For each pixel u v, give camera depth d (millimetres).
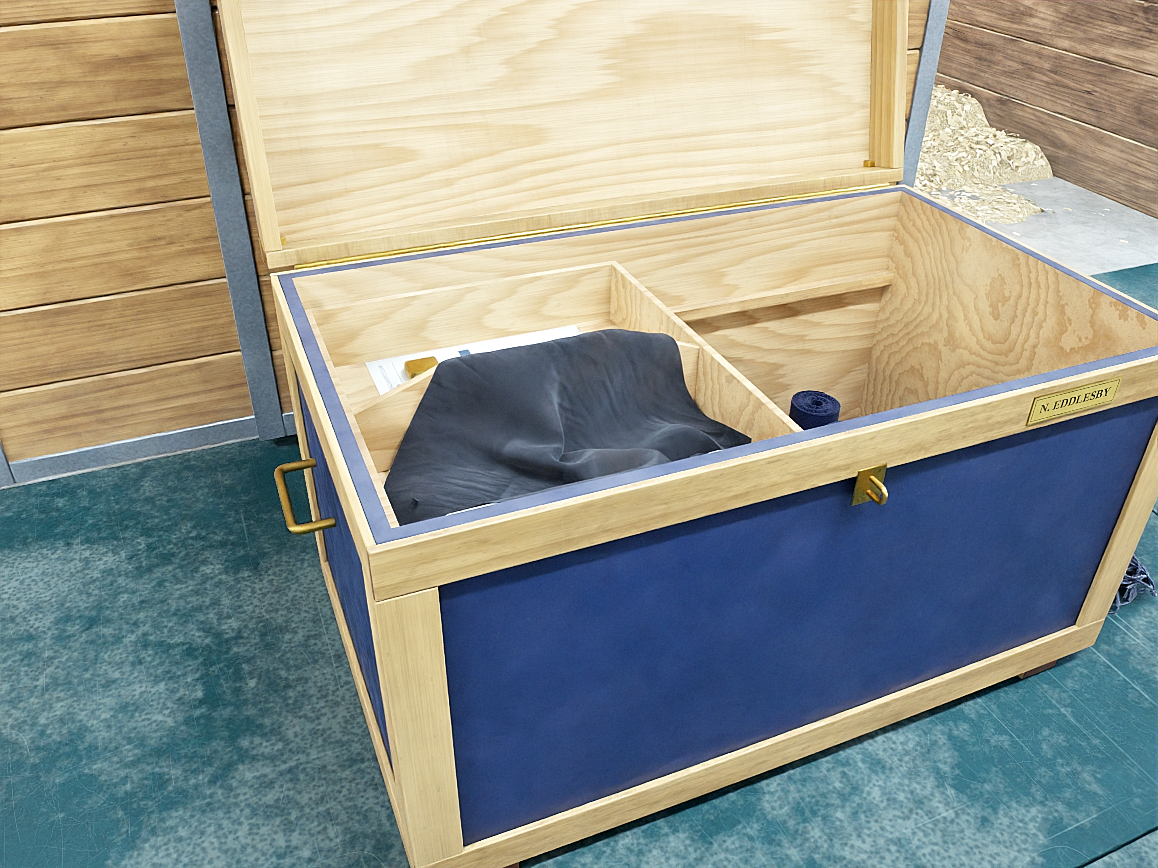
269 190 1091
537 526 754
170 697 1201
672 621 893
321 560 1317
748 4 1301
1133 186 2760
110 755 1124
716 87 1322
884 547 964
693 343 1083
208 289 1543
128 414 1596
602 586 831
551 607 820
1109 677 1249
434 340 1208
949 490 958
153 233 1462
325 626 1313
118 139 1376
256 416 1610
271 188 1092
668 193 1321
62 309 1467
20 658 1249
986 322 1294
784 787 1105
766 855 1031
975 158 2944
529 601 806
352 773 1113
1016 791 1100
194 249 1500
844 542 934
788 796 1095
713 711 996
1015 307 1240
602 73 1254
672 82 1295
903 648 1080
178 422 1639
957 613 1088
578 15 1218
